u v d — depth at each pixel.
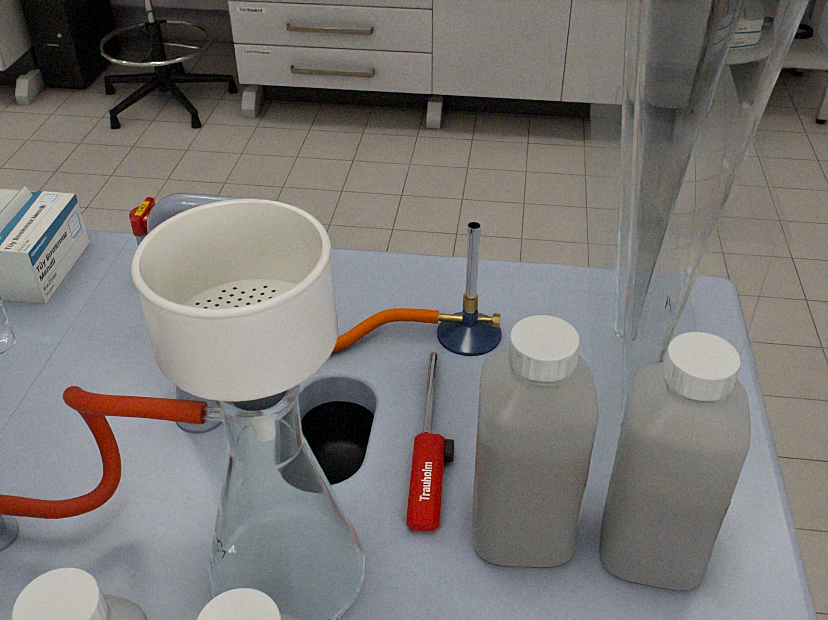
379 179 2.970
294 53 3.073
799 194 2.883
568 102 3.268
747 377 0.951
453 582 0.759
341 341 0.977
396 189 2.920
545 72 2.996
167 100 3.431
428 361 0.974
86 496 0.769
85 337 1.008
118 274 1.099
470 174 2.991
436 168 3.023
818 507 1.911
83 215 2.810
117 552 0.784
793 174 2.980
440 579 0.761
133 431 0.896
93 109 3.376
